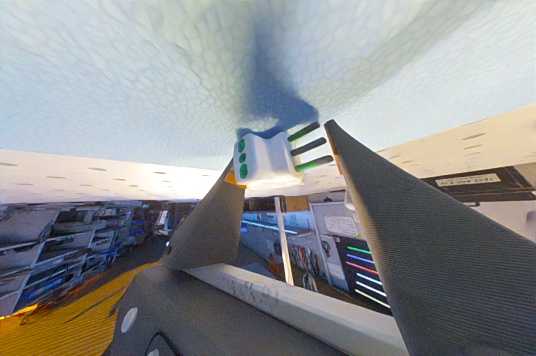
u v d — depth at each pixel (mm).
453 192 470
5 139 67
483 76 50
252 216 3090
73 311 1414
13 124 57
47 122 58
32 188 179
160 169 138
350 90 52
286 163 64
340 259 1184
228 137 80
